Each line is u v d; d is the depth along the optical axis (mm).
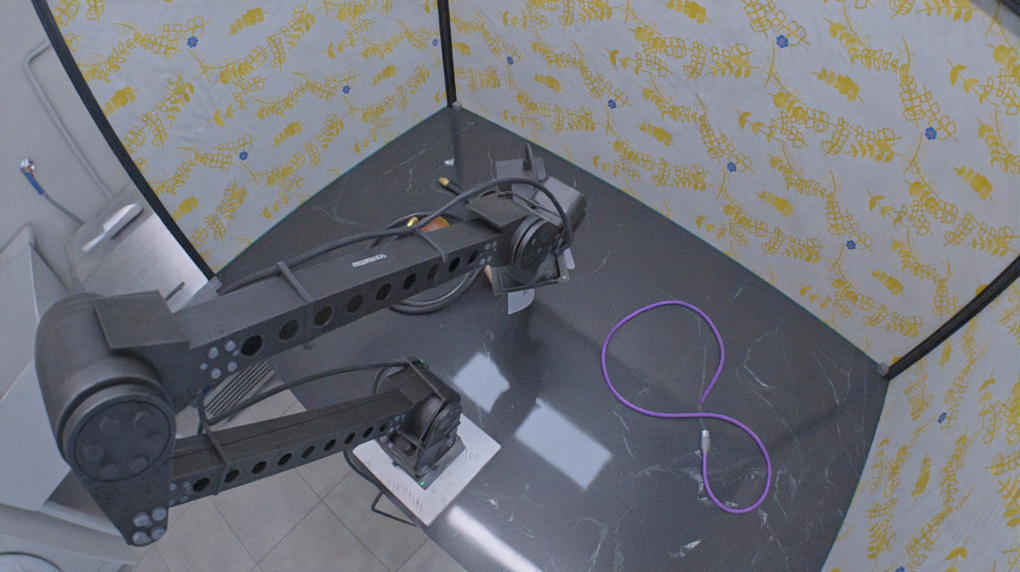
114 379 143
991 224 401
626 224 906
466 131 1072
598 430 675
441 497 604
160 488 180
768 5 486
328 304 272
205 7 515
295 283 260
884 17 374
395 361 516
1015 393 305
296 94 765
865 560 429
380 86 922
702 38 597
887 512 455
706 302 803
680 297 809
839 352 736
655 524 590
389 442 548
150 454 166
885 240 573
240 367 231
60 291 860
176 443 241
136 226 941
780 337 759
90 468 134
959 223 448
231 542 1159
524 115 999
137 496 166
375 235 333
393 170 996
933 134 415
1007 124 312
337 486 1299
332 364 733
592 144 922
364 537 1213
